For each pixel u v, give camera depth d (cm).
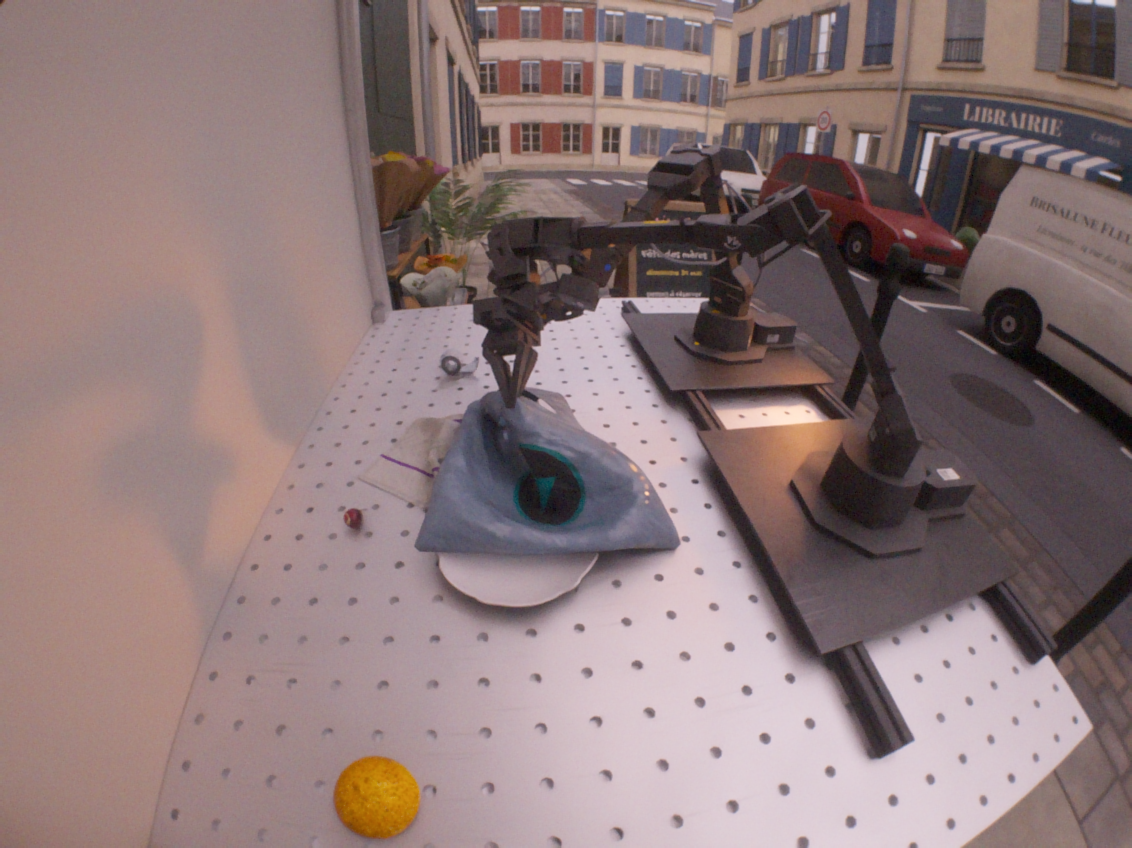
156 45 25.1
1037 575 116.6
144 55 24.0
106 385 27.7
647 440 70.6
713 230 39.6
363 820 24.5
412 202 179.0
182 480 38.1
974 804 23.0
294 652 38.7
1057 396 243.4
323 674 37.2
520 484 57.9
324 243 79.1
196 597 37.5
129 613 27.3
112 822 16.3
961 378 255.3
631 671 39.5
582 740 33.9
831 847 23.8
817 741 32.0
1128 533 122.8
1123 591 58.5
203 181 39.5
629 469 52.2
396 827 25.1
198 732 29.4
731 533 54.3
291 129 59.8
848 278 38.6
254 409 54.5
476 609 45.2
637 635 42.9
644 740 33.8
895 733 28.9
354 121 85.9
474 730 34.3
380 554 50.6
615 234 45.7
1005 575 40.6
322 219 77.3
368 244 104.0
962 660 35.9
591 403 79.5
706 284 243.4
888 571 43.6
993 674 33.5
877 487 45.6
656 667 39.8
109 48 19.2
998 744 27.0
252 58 43.6
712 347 89.7
